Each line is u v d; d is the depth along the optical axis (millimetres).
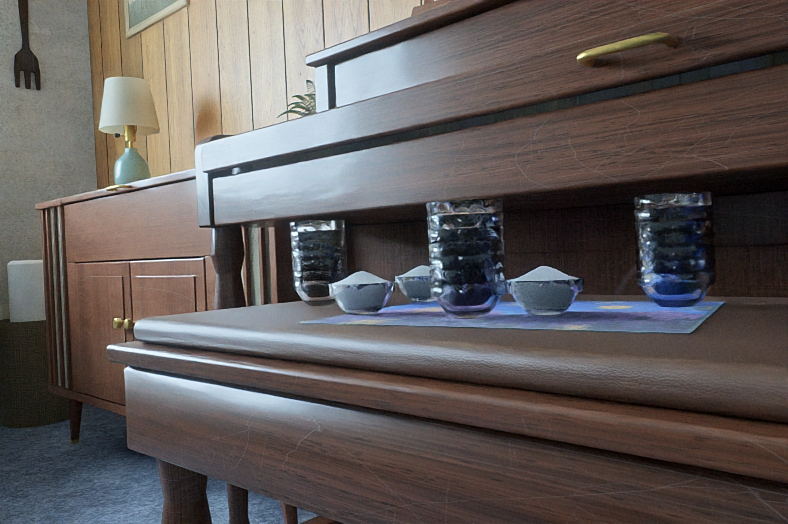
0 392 2302
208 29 2176
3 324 2268
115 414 2421
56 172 2722
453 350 353
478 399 323
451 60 1033
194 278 1420
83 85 2805
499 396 320
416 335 389
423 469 360
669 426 262
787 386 248
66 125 2753
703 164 532
